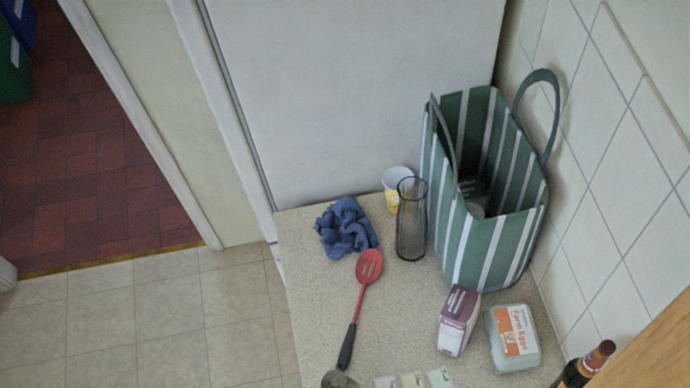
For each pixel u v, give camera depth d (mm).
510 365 1004
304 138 1073
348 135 1092
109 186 2405
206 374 2042
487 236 909
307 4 827
